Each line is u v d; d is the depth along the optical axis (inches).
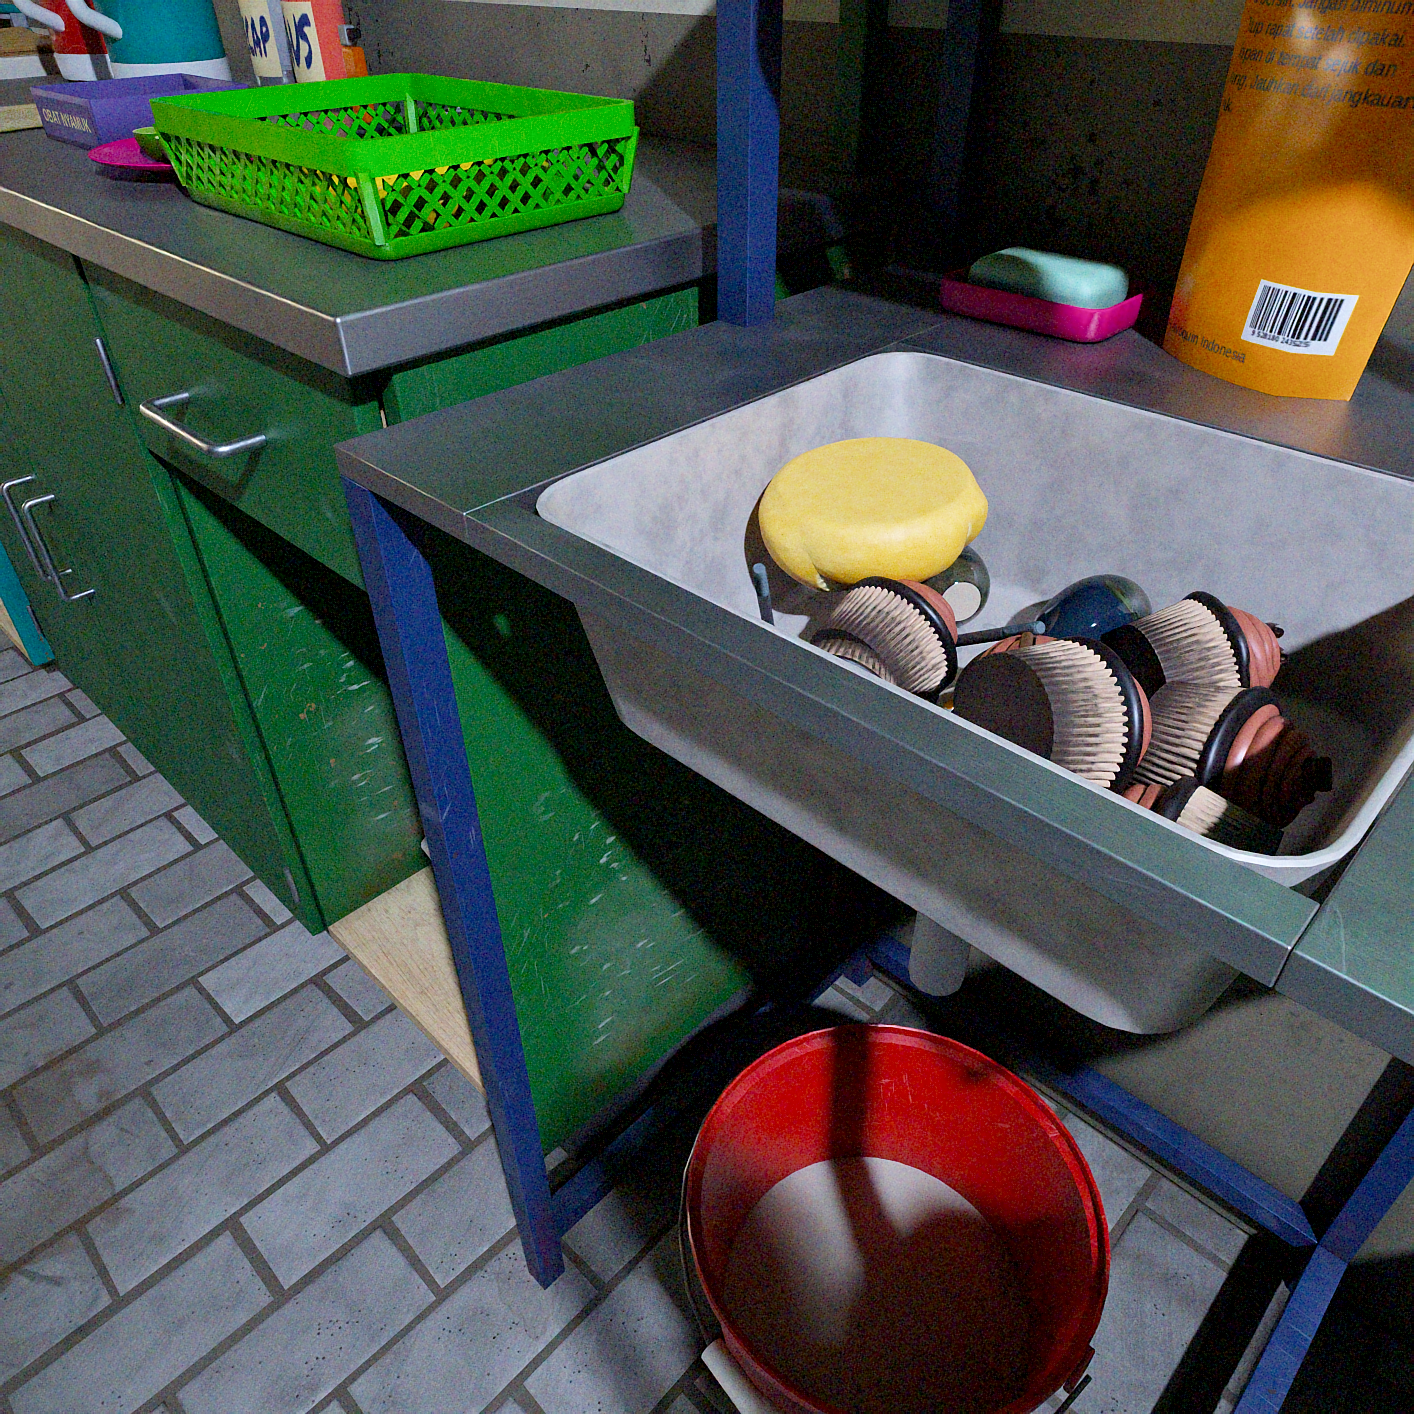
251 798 43.88
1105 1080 40.82
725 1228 33.87
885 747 12.24
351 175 21.30
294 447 24.74
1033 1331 32.27
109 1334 36.94
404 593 20.54
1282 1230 36.62
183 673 42.60
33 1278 38.39
